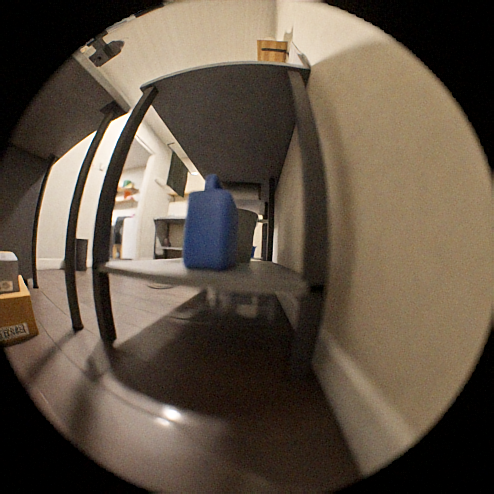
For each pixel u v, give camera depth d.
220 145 0.781
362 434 0.057
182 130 0.625
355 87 0.128
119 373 0.196
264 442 0.106
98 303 0.291
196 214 0.390
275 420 0.152
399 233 0.129
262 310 0.731
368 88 0.100
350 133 0.201
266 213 1.778
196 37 0.495
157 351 0.322
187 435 0.108
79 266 1.002
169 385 0.215
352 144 0.205
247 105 0.479
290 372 0.265
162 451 0.062
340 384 0.169
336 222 0.305
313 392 0.209
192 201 0.393
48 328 0.176
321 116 0.303
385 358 0.112
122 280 1.022
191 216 0.391
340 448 0.059
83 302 0.456
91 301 0.498
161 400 0.169
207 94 0.411
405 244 0.119
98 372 0.166
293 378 0.255
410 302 0.101
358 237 0.223
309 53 0.204
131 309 0.549
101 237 0.300
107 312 0.308
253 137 0.702
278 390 0.229
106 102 0.239
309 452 0.072
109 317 0.312
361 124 0.161
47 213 0.669
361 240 0.214
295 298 0.594
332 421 0.123
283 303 0.764
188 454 0.071
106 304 0.309
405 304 0.108
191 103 0.451
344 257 0.269
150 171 2.409
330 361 0.227
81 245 1.018
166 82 0.311
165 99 0.399
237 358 0.346
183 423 0.131
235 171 1.101
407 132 0.077
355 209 0.230
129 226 2.660
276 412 0.170
